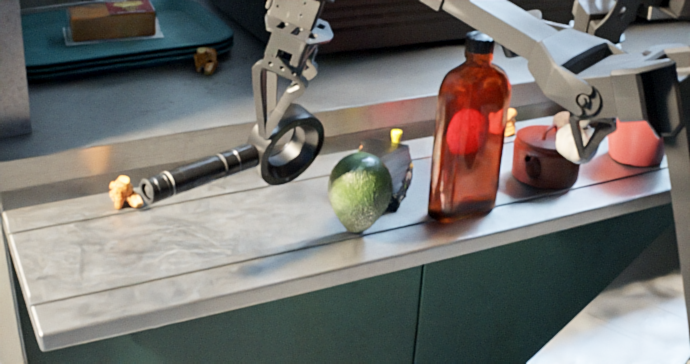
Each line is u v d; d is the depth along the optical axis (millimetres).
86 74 1259
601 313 1113
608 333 1075
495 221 1040
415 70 1332
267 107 932
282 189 1092
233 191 1076
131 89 1222
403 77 1302
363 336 1402
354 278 952
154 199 829
